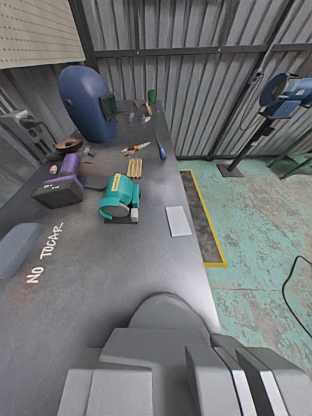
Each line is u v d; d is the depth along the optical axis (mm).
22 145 532
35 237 295
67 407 113
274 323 787
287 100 1009
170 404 98
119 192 279
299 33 924
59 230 318
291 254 1048
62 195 322
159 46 982
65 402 115
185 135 1650
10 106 458
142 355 126
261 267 991
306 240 1122
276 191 1517
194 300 223
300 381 79
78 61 861
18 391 167
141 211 352
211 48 970
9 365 181
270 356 95
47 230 321
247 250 1077
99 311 217
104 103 478
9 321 211
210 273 972
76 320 210
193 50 979
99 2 822
